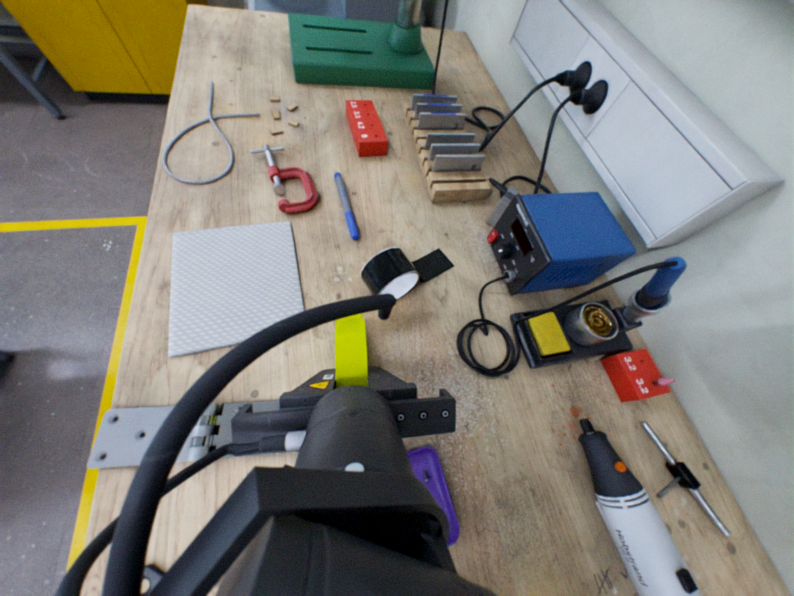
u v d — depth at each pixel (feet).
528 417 1.105
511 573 0.887
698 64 1.042
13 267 3.907
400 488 0.294
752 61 0.915
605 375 1.235
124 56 4.881
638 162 1.138
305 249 1.282
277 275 1.188
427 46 2.263
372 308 0.357
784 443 0.956
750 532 1.045
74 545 2.842
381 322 1.184
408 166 1.622
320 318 0.296
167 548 0.795
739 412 1.057
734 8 0.938
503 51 2.059
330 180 1.485
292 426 0.572
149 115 5.508
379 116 1.781
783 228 0.898
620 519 0.892
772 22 0.866
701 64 1.034
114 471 0.849
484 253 1.429
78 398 3.374
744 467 1.064
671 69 1.122
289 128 1.610
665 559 0.822
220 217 1.287
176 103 1.560
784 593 0.976
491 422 1.076
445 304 1.268
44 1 4.172
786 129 0.867
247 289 1.141
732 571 0.981
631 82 1.125
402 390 0.647
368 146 1.548
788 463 0.953
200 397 0.218
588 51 1.276
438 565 0.293
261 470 0.218
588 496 1.016
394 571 0.203
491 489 0.979
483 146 1.553
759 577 0.986
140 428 0.885
